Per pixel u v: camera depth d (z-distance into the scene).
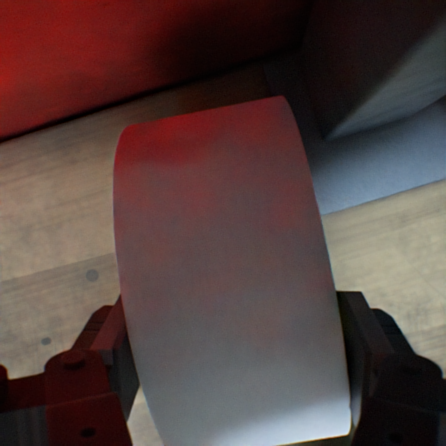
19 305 0.237
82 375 0.104
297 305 0.120
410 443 0.077
